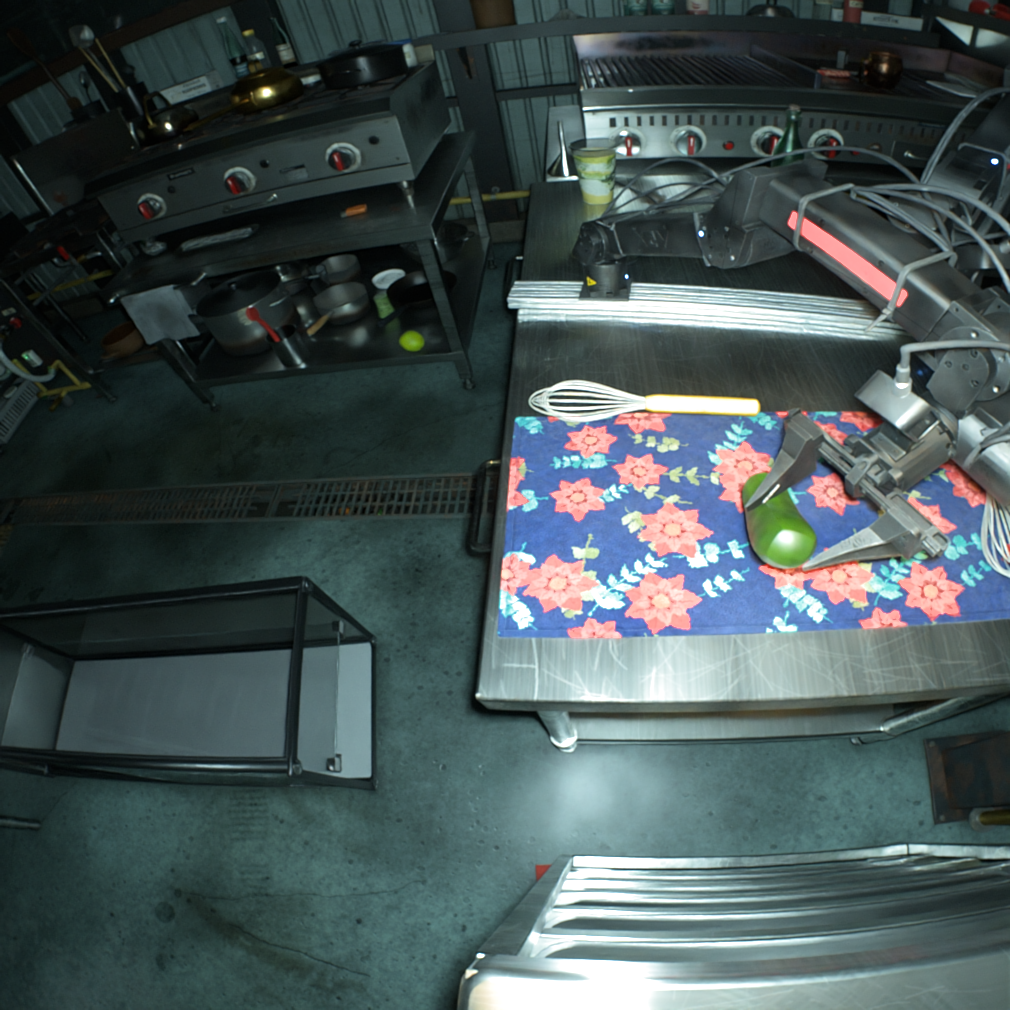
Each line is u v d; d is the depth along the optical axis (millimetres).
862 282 355
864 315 675
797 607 475
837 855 732
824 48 1164
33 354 1906
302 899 946
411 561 1397
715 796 964
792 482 433
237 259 1283
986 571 454
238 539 1530
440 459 1583
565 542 556
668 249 550
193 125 1051
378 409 1754
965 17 843
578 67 1001
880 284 342
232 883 976
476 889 927
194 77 1524
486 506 1464
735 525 536
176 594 992
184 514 1750
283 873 983
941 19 970
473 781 1059
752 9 1209
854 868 652
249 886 970
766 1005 171
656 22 1267
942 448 349
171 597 990
